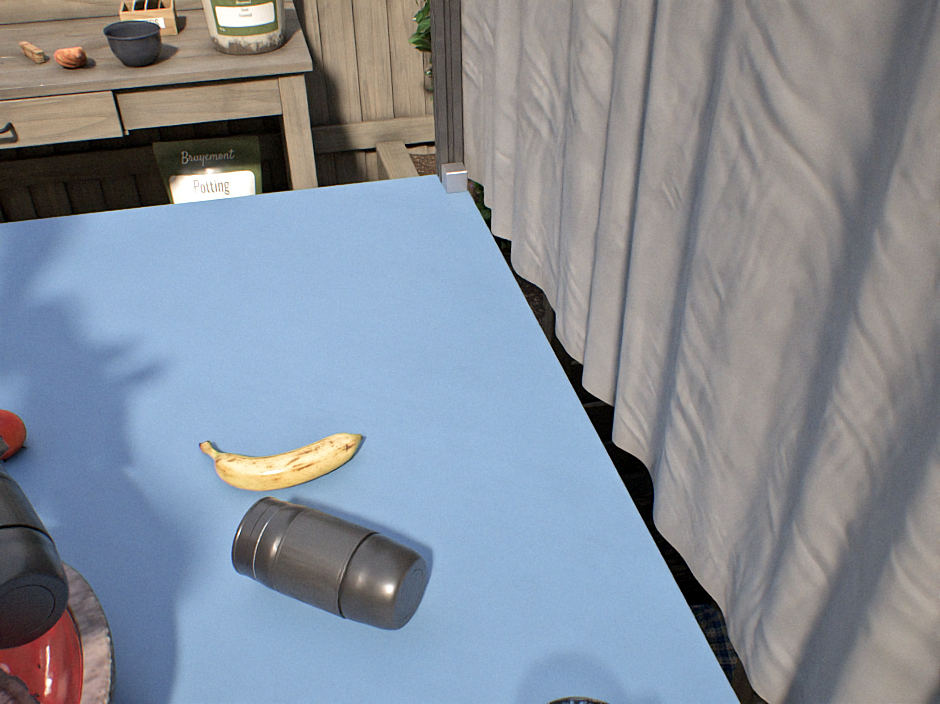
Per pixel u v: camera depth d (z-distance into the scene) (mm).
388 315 1231
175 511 942
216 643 810
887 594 543
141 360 1156
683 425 813
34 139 2033
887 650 560
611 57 903
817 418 610
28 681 749
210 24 2104
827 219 584
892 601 542
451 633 816
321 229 1431
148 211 1488
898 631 548
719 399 744
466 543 901
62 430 1048
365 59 2737
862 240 542
